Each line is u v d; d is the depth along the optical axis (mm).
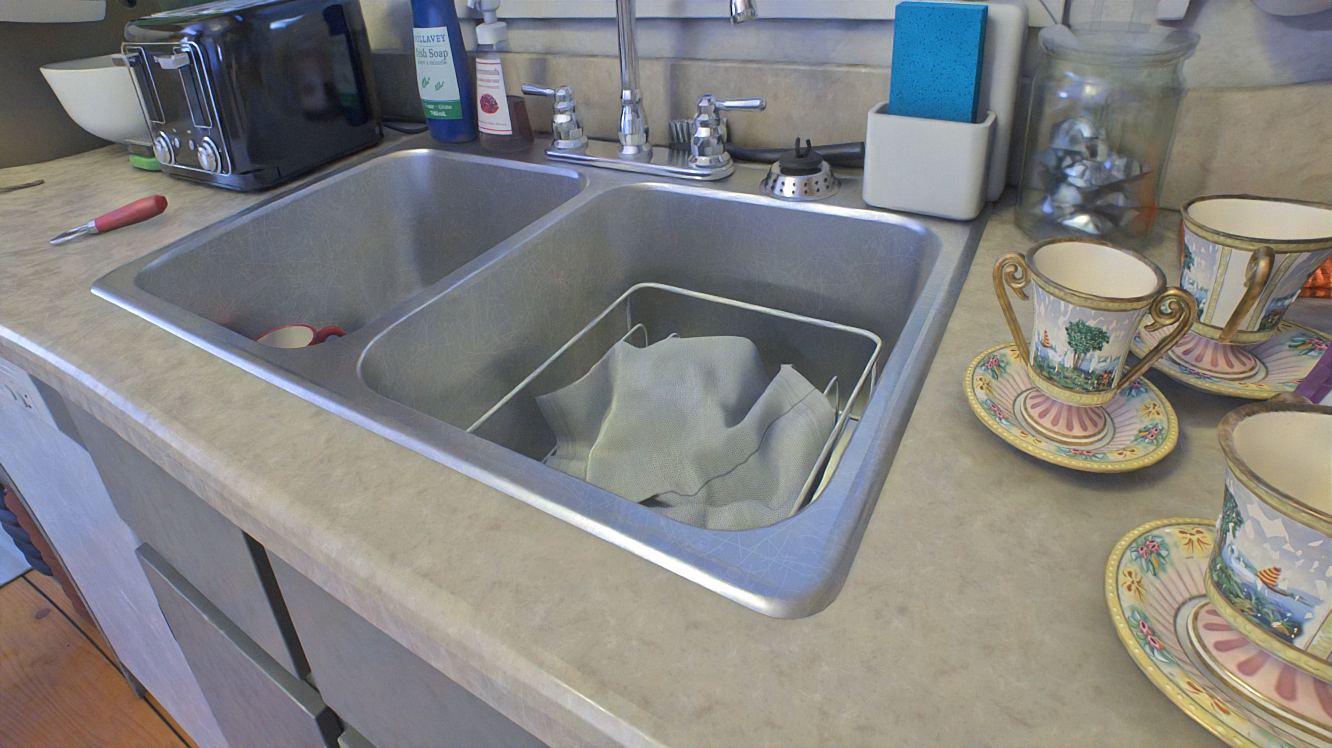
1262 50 562
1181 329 333
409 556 355
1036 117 650
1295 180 566
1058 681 269
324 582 383
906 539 336
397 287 1006
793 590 311
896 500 358
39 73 1154
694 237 772
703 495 604
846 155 738
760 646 296
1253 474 224
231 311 807
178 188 951
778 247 720
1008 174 646
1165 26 584
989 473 367
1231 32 566
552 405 676
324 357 519
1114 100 608
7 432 1008
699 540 341
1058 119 640
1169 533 298
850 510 347
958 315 499
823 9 723
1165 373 393
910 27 595
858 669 283
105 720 1397
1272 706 247
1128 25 597
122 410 504
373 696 465
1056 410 378
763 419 602
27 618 1642
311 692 596
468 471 401
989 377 406
